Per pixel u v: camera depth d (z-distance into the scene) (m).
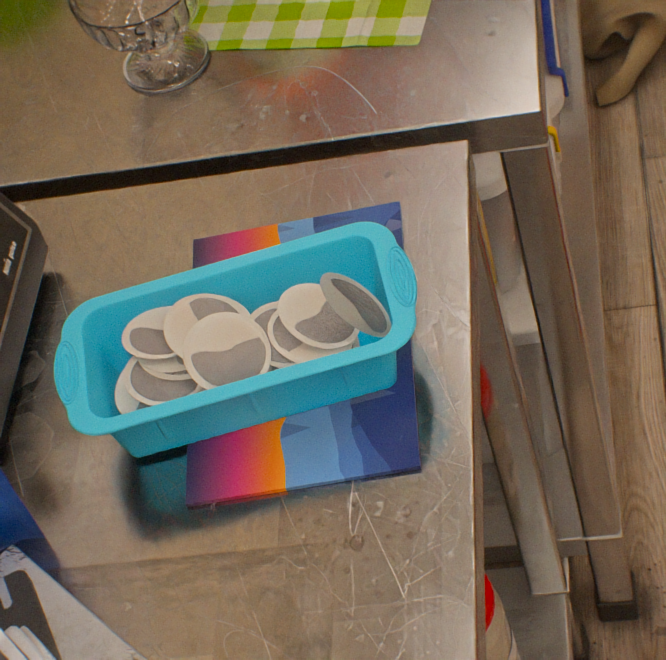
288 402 1.238
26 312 1.351
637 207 2.402
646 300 2.295
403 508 1.187
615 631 1.998
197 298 1.255
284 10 1.558
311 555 1.180
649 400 2.192
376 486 1.204
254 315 1.257
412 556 1.161
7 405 1.304
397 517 1.184
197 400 1.199
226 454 1.247
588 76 2.590
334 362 1.192
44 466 1.284
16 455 1.297
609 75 2.571
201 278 1.273
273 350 1.233
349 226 1.272
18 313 1.336
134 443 1.243
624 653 1.978
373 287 1.291
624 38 2.548
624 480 2.125
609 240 2.376
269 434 1.250
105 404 1.253
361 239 1.265
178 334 1.236
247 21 1.559
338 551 1.177
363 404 1.248
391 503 1.192
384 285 1.228
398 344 1.190
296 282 1.286
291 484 1.217
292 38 1.530
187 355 1.223
